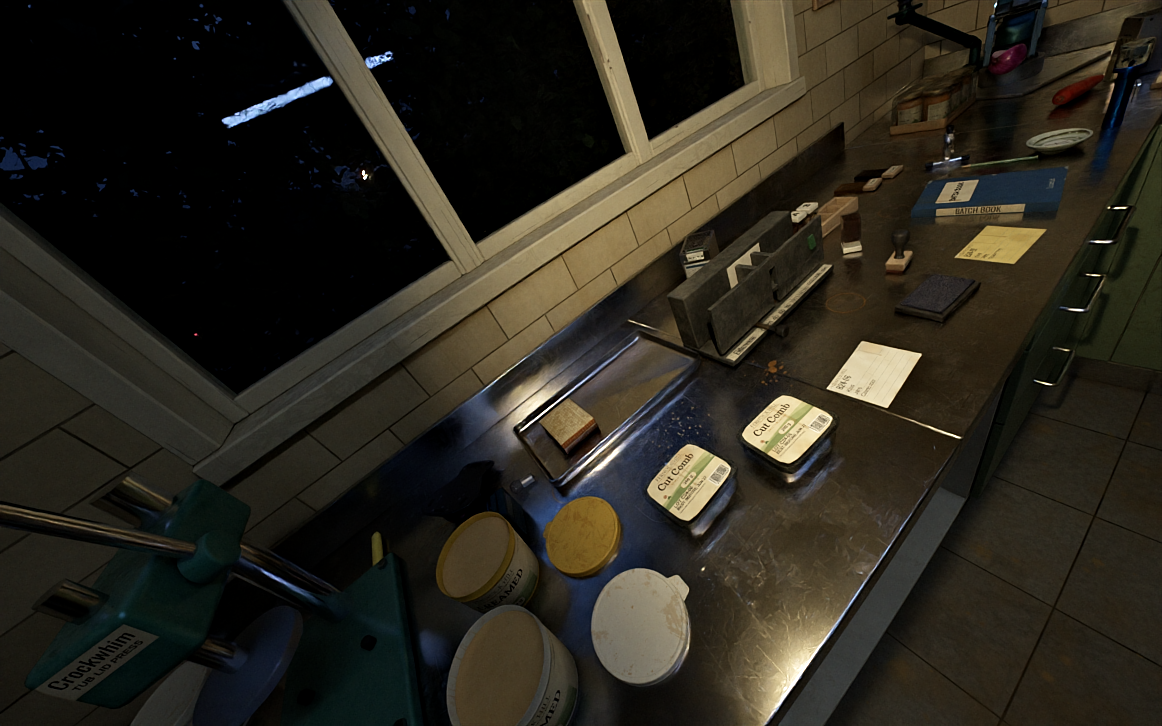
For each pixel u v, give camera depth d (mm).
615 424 663
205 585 356
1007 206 662
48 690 268
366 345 683
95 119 1043
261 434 590
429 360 722
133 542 305
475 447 787
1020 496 992
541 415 769
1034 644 783
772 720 308
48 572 506
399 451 727
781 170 1094
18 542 482
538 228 845
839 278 725
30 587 500
